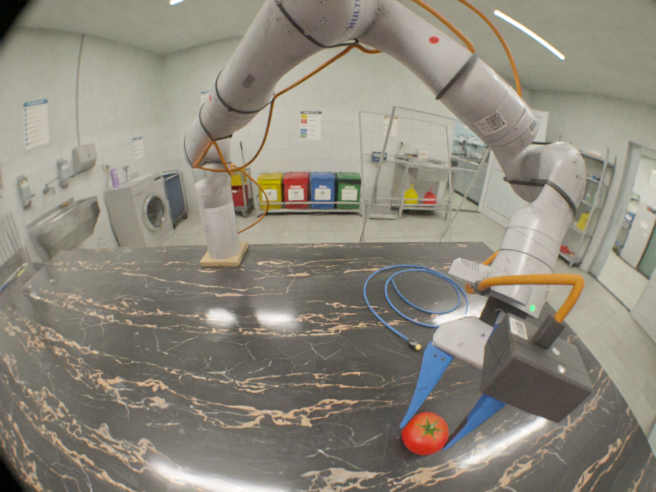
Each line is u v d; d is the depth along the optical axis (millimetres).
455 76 151
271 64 181
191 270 511
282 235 2585
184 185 2980
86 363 204
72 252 499
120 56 1079
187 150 382
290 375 306
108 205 1572
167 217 2297
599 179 1645
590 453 108
